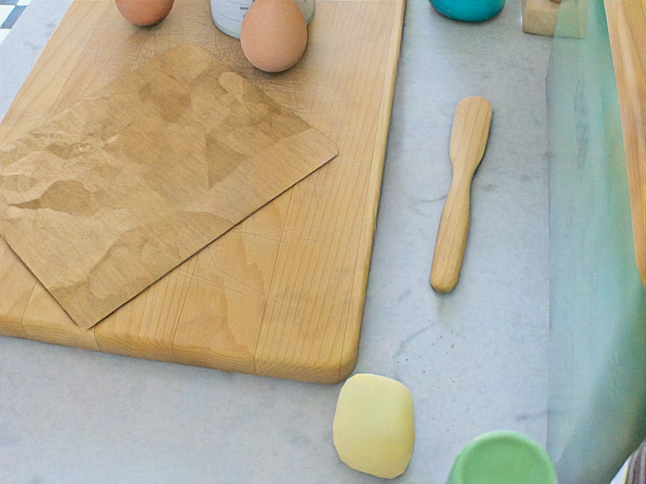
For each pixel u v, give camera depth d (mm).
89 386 423
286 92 534
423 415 414
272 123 514
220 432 408
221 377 428
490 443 212
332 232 462
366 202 476
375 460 374
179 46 563
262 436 407
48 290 435
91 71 550
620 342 284
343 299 434
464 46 598
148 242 455
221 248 455
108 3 600
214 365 425
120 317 426
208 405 417
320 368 411
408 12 624
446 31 610
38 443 401
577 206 397
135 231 460
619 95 303
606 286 313
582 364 340
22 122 519
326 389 424
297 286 439
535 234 488
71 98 533
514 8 631
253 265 447
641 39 308
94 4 600
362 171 491
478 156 519
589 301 342
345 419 380
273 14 504
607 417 307
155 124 514
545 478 205
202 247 453
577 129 416
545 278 468
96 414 413
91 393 420
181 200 475
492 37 606
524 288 463
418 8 628
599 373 308
